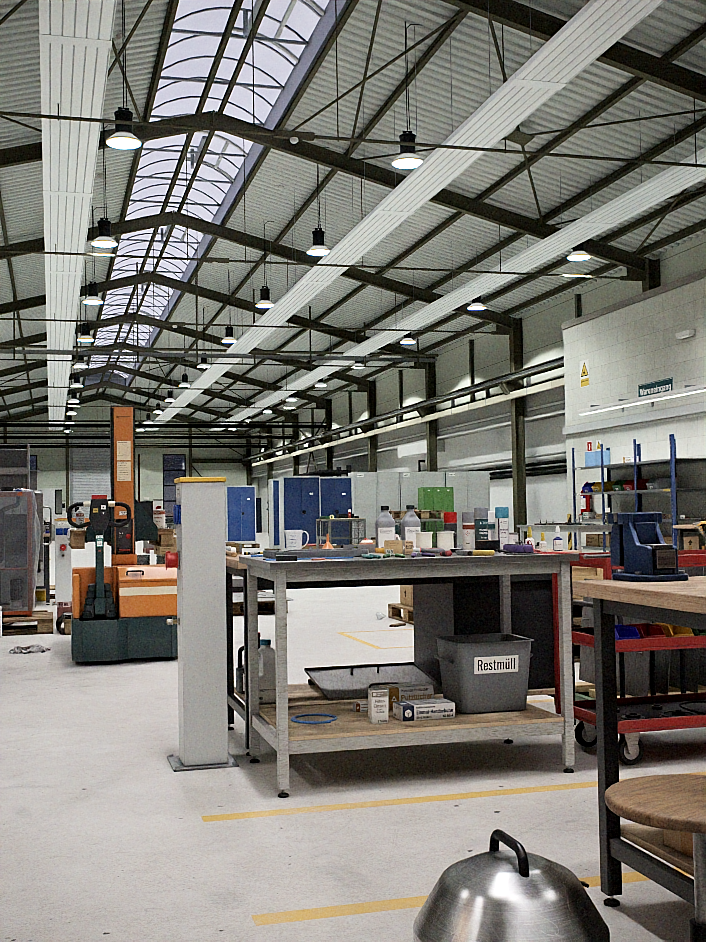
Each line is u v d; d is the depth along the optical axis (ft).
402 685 15.881
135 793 14.157
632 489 48.374
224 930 9.422
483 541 16.105
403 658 26.864
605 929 6.276
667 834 9.298
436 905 6.303
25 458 38.528
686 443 47.235
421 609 18.849
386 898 10.137
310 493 93.697
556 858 11.217
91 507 26.687
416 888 10.393
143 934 9.363
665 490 45.201
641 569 9.953
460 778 14.657
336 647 29.317
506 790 13.977
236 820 12.821
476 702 15.234
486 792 13.895
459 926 6.087
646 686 17.997
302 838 12.062
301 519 93.393
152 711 20.122
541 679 17.685
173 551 55.156
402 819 12.743
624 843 9.677
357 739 14.126
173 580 28.345
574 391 57.305
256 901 10.117
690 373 46.911
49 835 12.343
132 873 10.974
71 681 24.008
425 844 11.767
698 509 46.386
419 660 18.966
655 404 49.639
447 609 17.611
